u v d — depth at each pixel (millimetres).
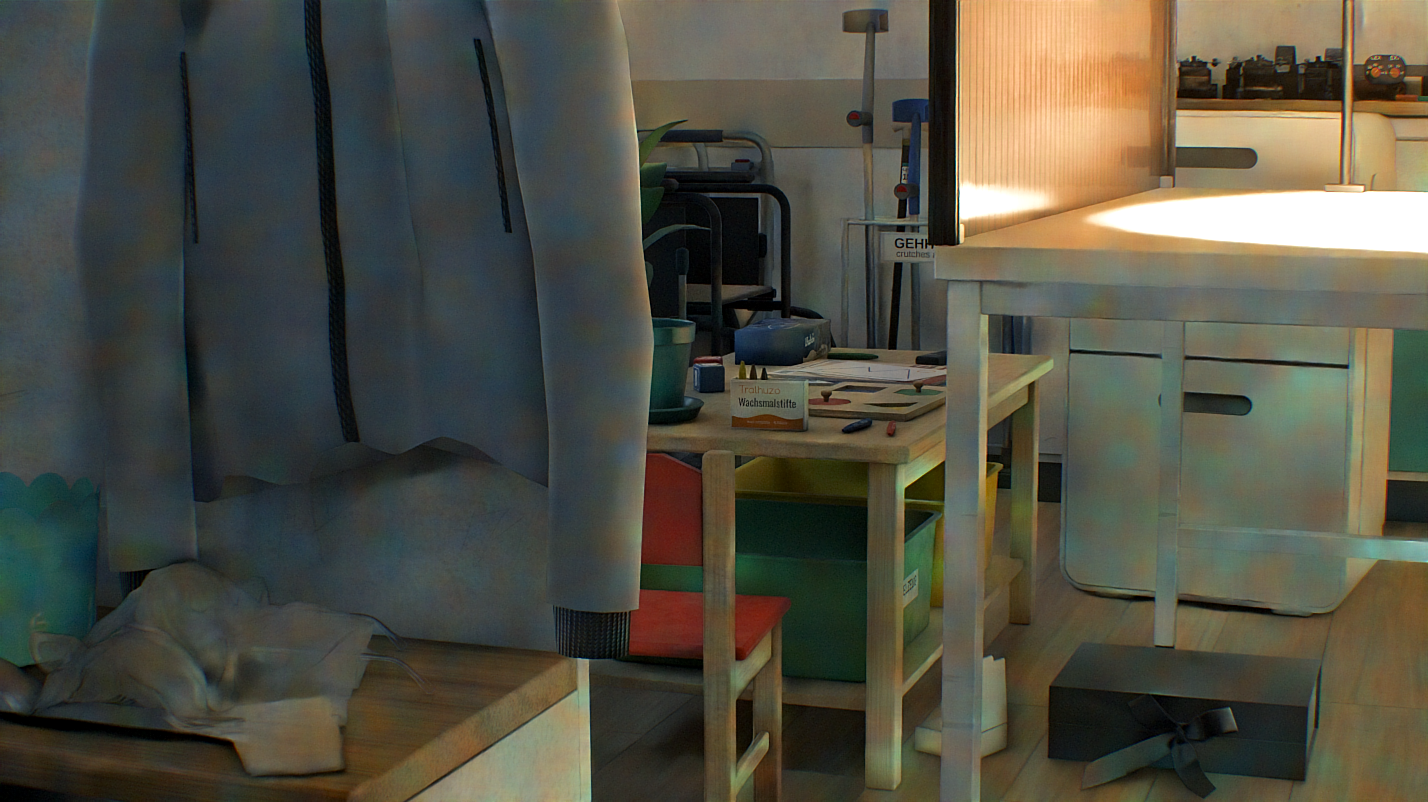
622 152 1413
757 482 3506
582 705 1627
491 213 1483
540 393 1485
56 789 1358
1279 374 3519
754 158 5176
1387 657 3289
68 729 1402
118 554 1558
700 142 5099
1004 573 3413
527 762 1531
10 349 1762
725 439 2669
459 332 1482
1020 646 3396
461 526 1634
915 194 4773
